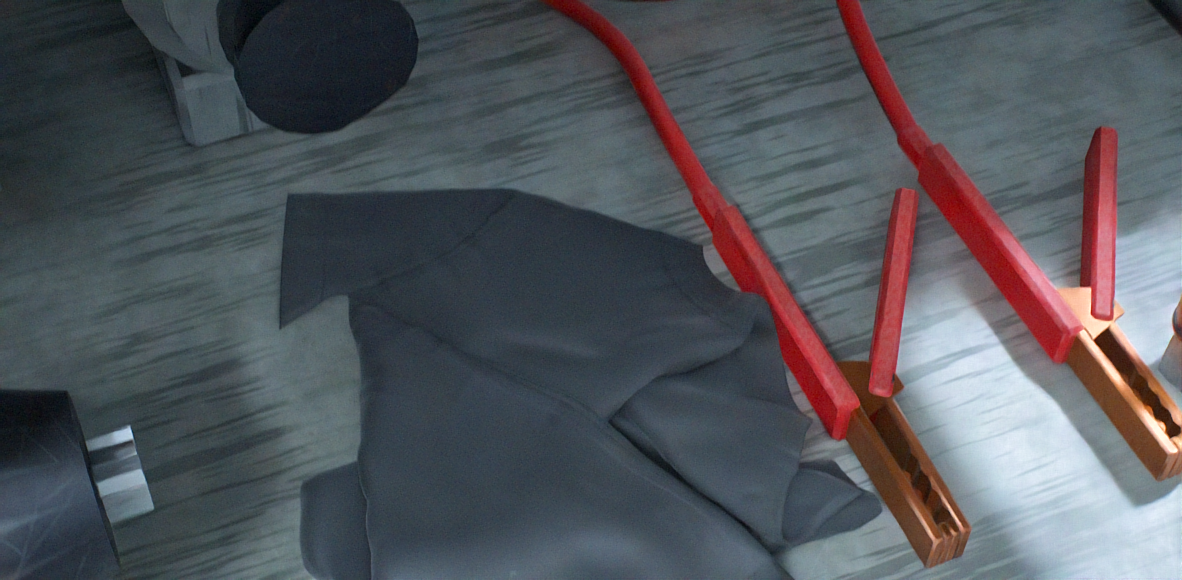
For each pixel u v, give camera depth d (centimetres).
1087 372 64.4
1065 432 63.7
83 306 66.8
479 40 77.9
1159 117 75.4
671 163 72.8
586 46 77.8
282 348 65.6
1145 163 73.4
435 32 78.2
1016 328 67.1
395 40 61.7
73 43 77.2
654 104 73.5
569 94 75.6
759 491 58.6
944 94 76.1
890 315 64.5
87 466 50.3
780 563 59.6
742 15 79.5
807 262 69.2
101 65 76.2
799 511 59.0
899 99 73.0
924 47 78.2
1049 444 63.3
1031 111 75.5
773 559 57.7
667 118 72.8
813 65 77.2
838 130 74.4
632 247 69.2
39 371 64.6
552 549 56.1
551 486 58.2
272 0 58.7
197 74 70.1
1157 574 59.7
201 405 63.7
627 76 75.9
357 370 65.0
